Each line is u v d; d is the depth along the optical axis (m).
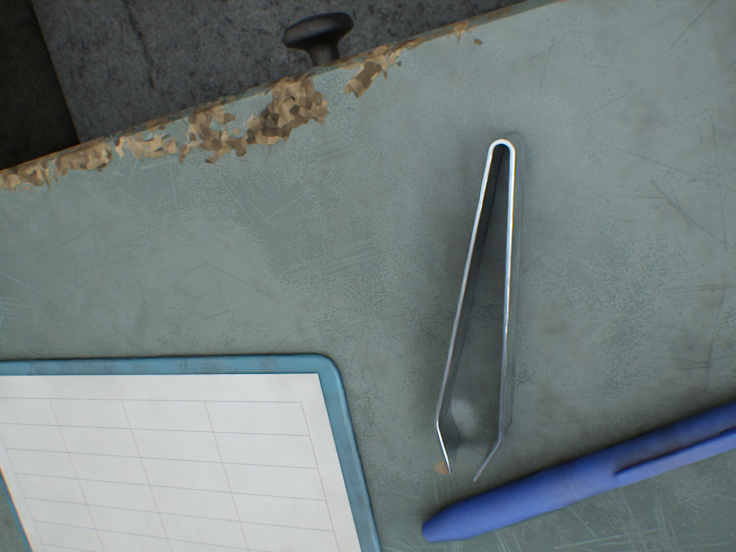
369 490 0.280
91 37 1.225
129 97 1.233
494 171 0.212
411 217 0.235
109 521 0.350
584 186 0.210
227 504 0.311
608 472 0.223
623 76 0.196
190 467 0.313
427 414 0.258
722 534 0.227
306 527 0.296
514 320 0.228
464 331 0.238
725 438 0.201
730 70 0.185
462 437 0.255
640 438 0.221
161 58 1.181
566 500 0.232
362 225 0.244
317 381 0.268
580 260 0.217
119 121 1.259
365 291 0.252
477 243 0.218
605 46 0.195
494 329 0.236
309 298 0.262
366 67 0.225
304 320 0.266
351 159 0.237
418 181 0.230
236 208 0.262
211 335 0.287
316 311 0.263
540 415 0.239
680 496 0.228
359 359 0.262
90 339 0.317
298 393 0.274
